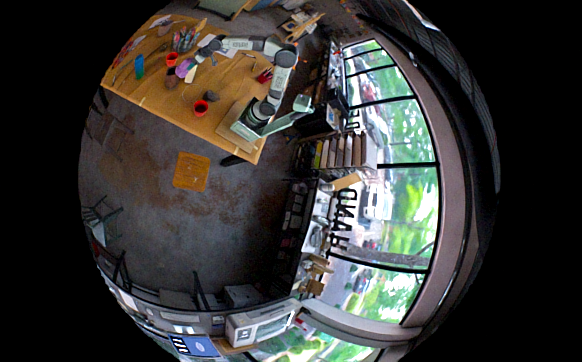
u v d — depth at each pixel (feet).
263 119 2.748
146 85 1.251
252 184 6.890
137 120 2.522
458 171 2.502
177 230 4.034
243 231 6.397
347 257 5.810
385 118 32.793
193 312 1.822
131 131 2.264
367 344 1.607
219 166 5.620
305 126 8.742
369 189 21.776
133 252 2.064
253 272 6.591
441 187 3.427
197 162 3.229
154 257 2.906
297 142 9.461
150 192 3.282
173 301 2.420
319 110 7.907
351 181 6.423
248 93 3.466
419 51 2.026
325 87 8.009
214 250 5.168
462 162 2.290
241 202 6.408
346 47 12.702
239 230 6.238
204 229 4.959
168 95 1.832
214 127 2.841
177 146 4.167
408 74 5.243
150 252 2.818
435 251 2.683
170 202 3.942
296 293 5.202
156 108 1.675
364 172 5.582
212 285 4.693
